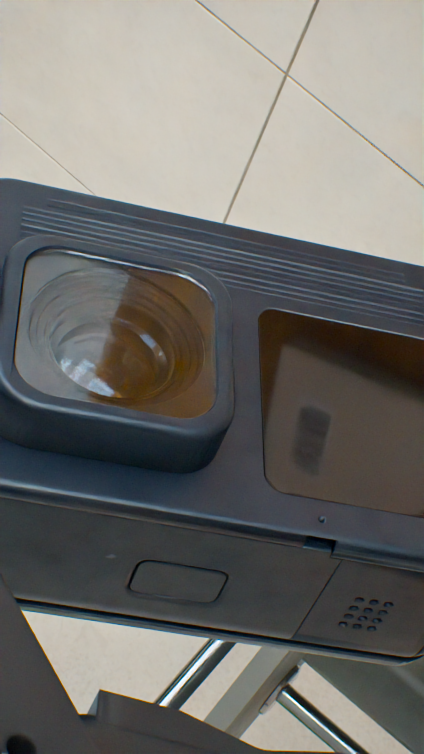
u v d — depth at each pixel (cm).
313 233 180.0
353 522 16.6
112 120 193.2
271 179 179.0
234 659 205.6
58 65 193.6
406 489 17.2
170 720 12.7
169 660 203.1
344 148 167.2
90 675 199.3
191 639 205.5
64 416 15.5
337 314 18.8
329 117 165.7
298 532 16.3
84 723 12.3
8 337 15.9
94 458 16.1
